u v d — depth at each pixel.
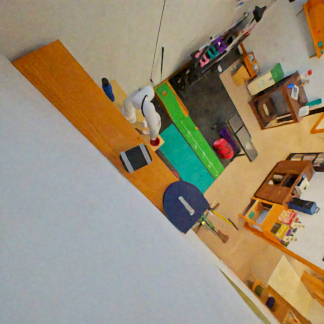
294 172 2.673
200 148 2.352
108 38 0.690
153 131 0.810
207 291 0.301
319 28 1.745
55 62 0.496
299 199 2.344
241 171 2.787
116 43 0.755
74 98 0.524
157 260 0.210
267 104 2.734
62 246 0.096
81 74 0.528
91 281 0.094
